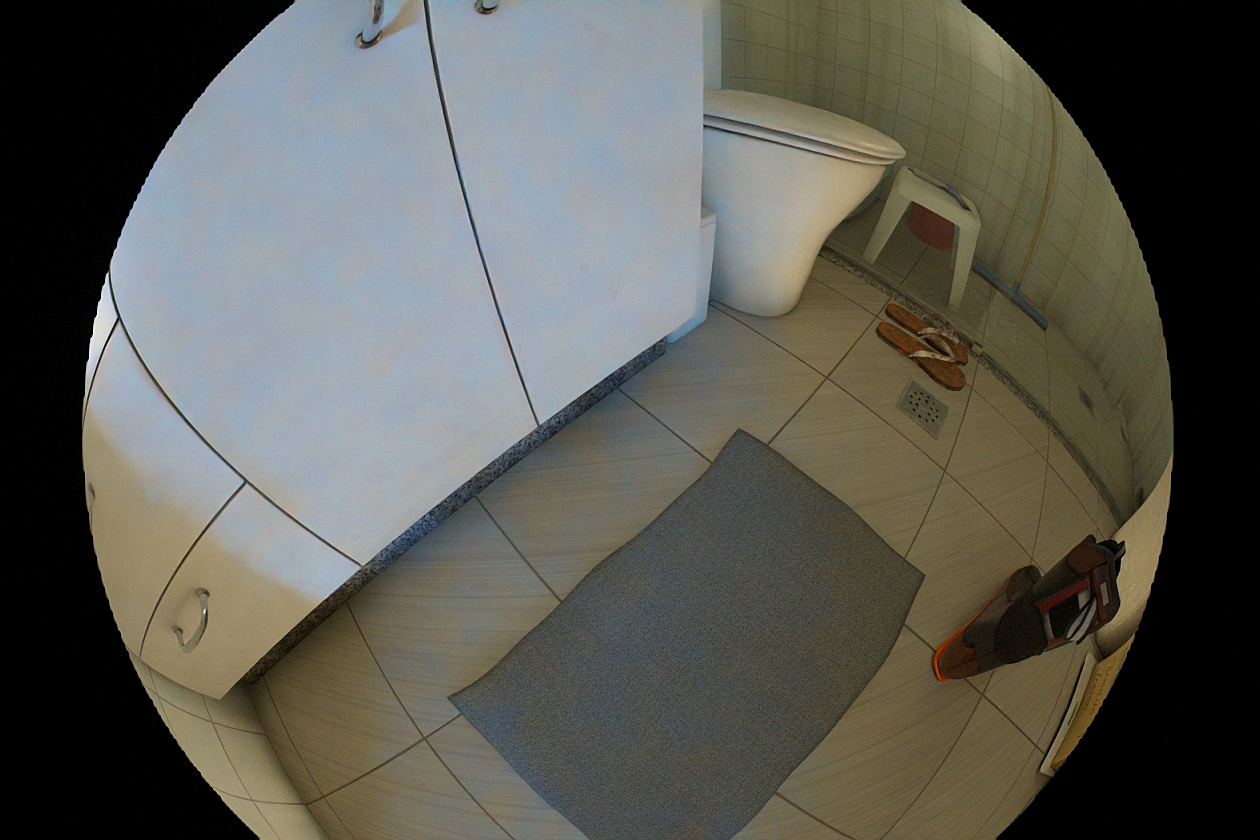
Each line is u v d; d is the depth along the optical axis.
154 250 0.078
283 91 0.098
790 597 0.495
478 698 0.428
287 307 0.211
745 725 0.400
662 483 0.616
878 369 0.731
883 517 0.552
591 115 0.291
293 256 0.193
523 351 0.434
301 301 0.219
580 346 0.497
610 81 0.272
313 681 0.417
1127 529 0.299
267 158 0.127
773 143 0.458
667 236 0.477
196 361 0.159
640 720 0.416
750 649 0.460
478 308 0.357
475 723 0.407
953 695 0.360
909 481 0.583
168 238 0.087
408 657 0.465
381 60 0.137
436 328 0.335
